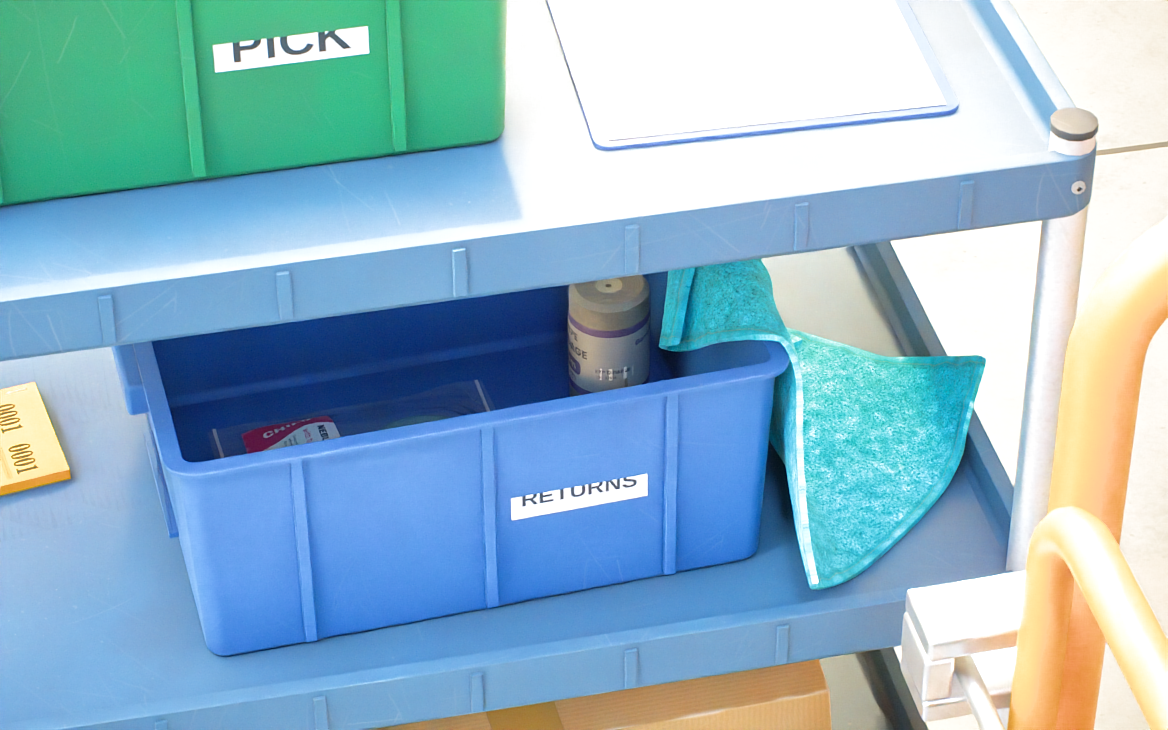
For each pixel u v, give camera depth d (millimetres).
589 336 2104
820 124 1850
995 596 1622
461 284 1739
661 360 2199
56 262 1752
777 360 1932
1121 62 3576
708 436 1953
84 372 2207
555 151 1835
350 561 1940
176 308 1711
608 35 1930
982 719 1586
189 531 1899
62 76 1745
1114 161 3413
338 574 1944
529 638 1980
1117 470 1557
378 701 1926
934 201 1777
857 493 2084
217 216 1786
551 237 1735
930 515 2071
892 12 1948
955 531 2058
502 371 2194
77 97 1756
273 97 1785
